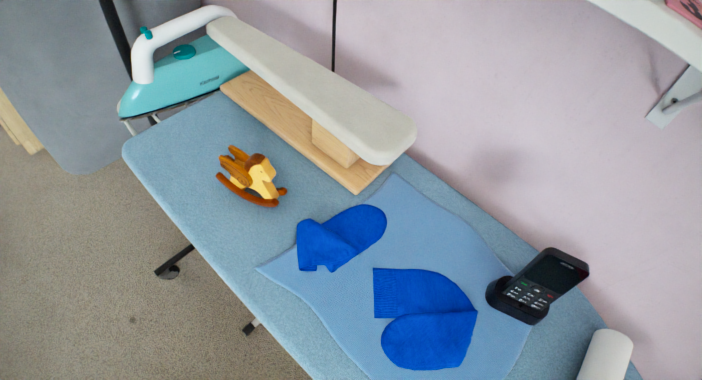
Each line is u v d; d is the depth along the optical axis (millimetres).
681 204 364
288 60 533
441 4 445
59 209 1377
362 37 575
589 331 444
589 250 497
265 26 748
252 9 744
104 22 666
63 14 591
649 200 392
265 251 464
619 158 394
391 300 439
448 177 625
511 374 404
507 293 434
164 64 581
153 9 739
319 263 443
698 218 354
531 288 410
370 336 414
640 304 478
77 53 671
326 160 551
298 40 697
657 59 308
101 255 1291
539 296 413
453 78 500
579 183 451
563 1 343
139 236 1360
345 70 652
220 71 636
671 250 401
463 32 448
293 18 668
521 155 493
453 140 567
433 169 640
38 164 1493
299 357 394
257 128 593
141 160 526
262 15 732
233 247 462
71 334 1105
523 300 430
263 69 520
